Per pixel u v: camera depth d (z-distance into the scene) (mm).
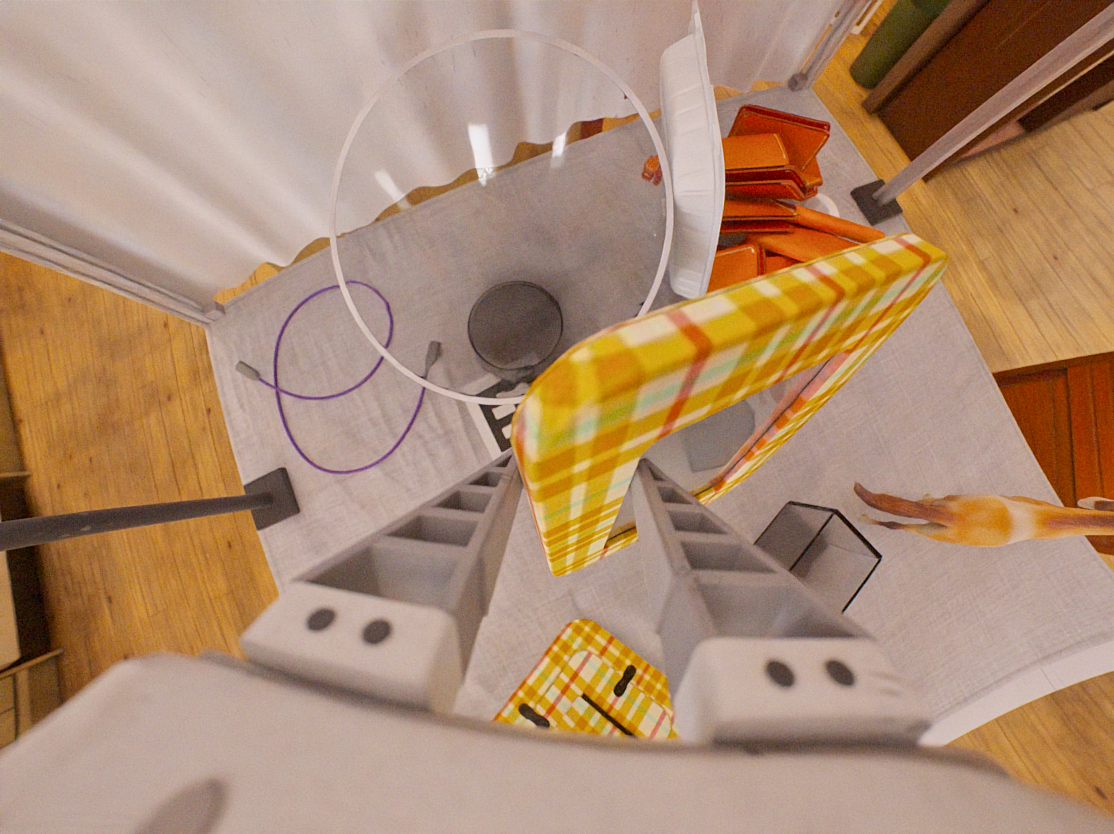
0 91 198
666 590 66
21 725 1020
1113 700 1052
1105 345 1214
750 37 375
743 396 99
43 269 1342
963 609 355
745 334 69
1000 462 376
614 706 300
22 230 237
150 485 1206
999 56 1017
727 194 351
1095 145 1331
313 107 276
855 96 1382
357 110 304
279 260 409
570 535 141
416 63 205
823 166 430
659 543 75
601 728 279
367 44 250
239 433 397
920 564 364
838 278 77
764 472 382
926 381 391
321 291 413
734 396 95
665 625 67
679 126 213
